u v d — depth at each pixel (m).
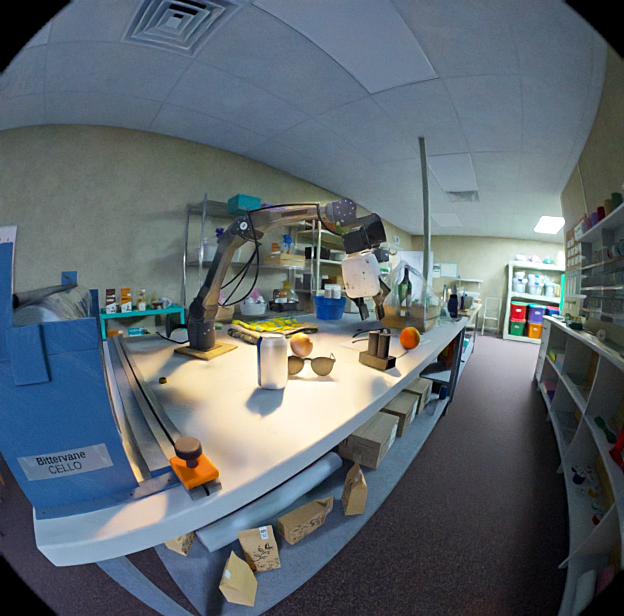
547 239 4.276
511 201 2.927
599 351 0.756
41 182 0.930
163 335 0.882
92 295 0.659
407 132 1.905
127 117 1.291
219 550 0.565
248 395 0.473
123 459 0.175
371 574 0.611
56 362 0.128
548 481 0.845
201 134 1.953
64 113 0.757
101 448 0.157
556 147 1.204
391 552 0.721
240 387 0.507
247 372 0.595
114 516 0.132
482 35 0.497
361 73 1.175
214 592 0.375
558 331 1.988
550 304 4.566
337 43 0.888
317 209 0.597
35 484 0.079
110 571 0.102
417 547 0.724
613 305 0.807
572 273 1.887
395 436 1.399
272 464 0.281
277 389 0.508
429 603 0.399
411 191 3.535
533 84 0.672
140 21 0.347
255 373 0.593
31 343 0.104
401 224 5.883
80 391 0.146
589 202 1.168
